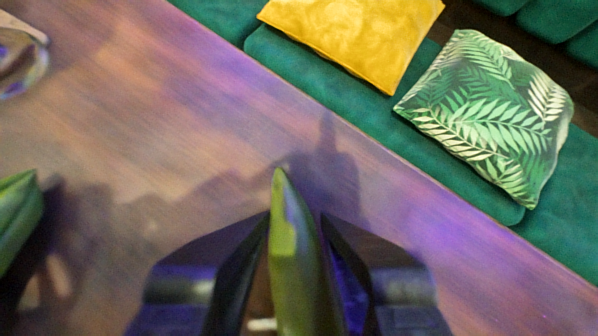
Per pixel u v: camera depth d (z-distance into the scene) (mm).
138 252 140
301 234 126
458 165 523
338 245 102
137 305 131
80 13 193
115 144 160
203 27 205
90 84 173
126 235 142
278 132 178
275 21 544
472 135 461
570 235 497
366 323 71
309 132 181
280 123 181
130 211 147
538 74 505
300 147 176
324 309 112
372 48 502
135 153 160
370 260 74
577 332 154
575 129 602
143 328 58
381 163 179
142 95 175
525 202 467
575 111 740
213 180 160
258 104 184
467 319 149
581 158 572
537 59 726
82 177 150
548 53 700
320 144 179
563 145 581
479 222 173
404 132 536
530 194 456
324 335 107
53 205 143
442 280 155
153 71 183
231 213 154
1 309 123
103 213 145
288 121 182
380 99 559
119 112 168
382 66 512
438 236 165
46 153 153
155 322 59
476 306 152
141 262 138
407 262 73
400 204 170
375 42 501
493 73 483
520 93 475
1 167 147
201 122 173
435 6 606
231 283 101
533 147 444
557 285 164
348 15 508
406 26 528
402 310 65
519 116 454
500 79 480
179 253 75
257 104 184
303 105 189
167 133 167
